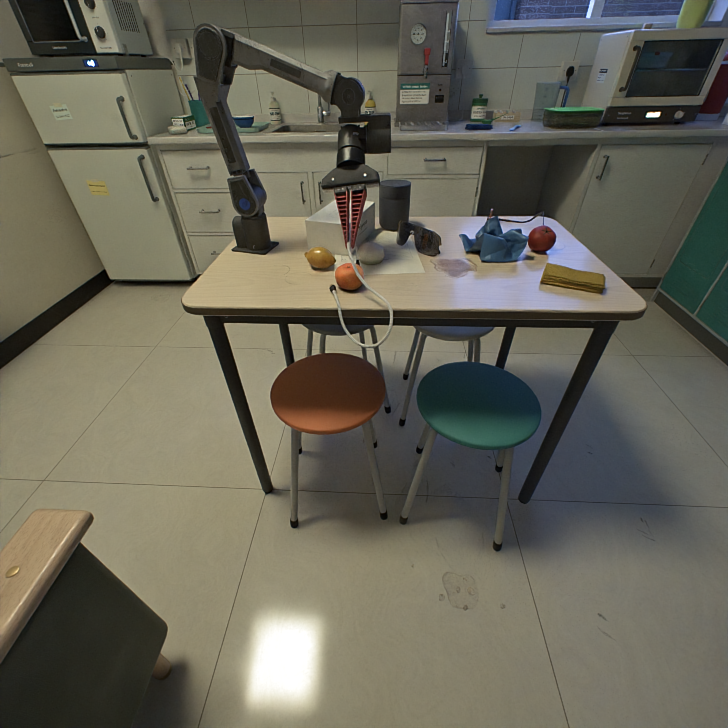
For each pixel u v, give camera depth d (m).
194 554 1.081
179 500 1.218
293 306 0.733
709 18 1.970
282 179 1.973
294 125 2.161
